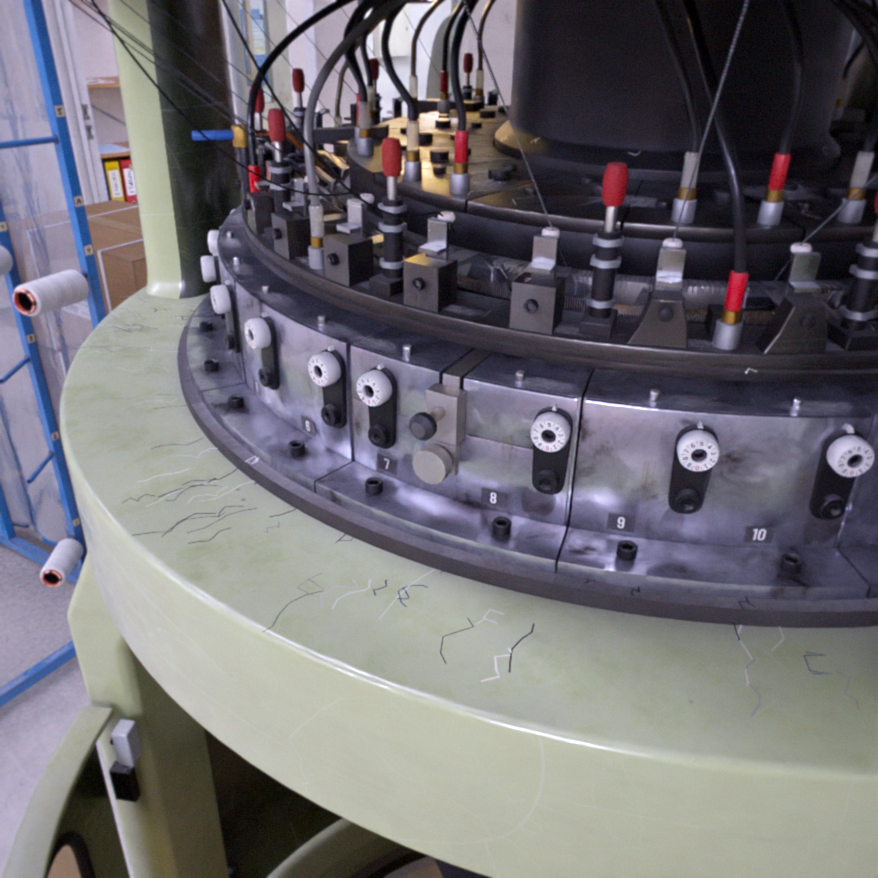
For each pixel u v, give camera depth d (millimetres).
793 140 560
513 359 440
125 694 1099
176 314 744
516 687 361
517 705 352
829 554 418
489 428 425
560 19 551
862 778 327
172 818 1251
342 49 478
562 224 466
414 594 414
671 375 403
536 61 580
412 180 533
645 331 397
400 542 436
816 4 518
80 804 1107
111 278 2303
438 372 425
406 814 396
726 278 459
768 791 333
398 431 457
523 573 414
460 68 3224
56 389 2721
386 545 442
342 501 460
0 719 2308
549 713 349
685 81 422
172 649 458
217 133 575
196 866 1354
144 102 712
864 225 452
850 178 548
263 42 5612
